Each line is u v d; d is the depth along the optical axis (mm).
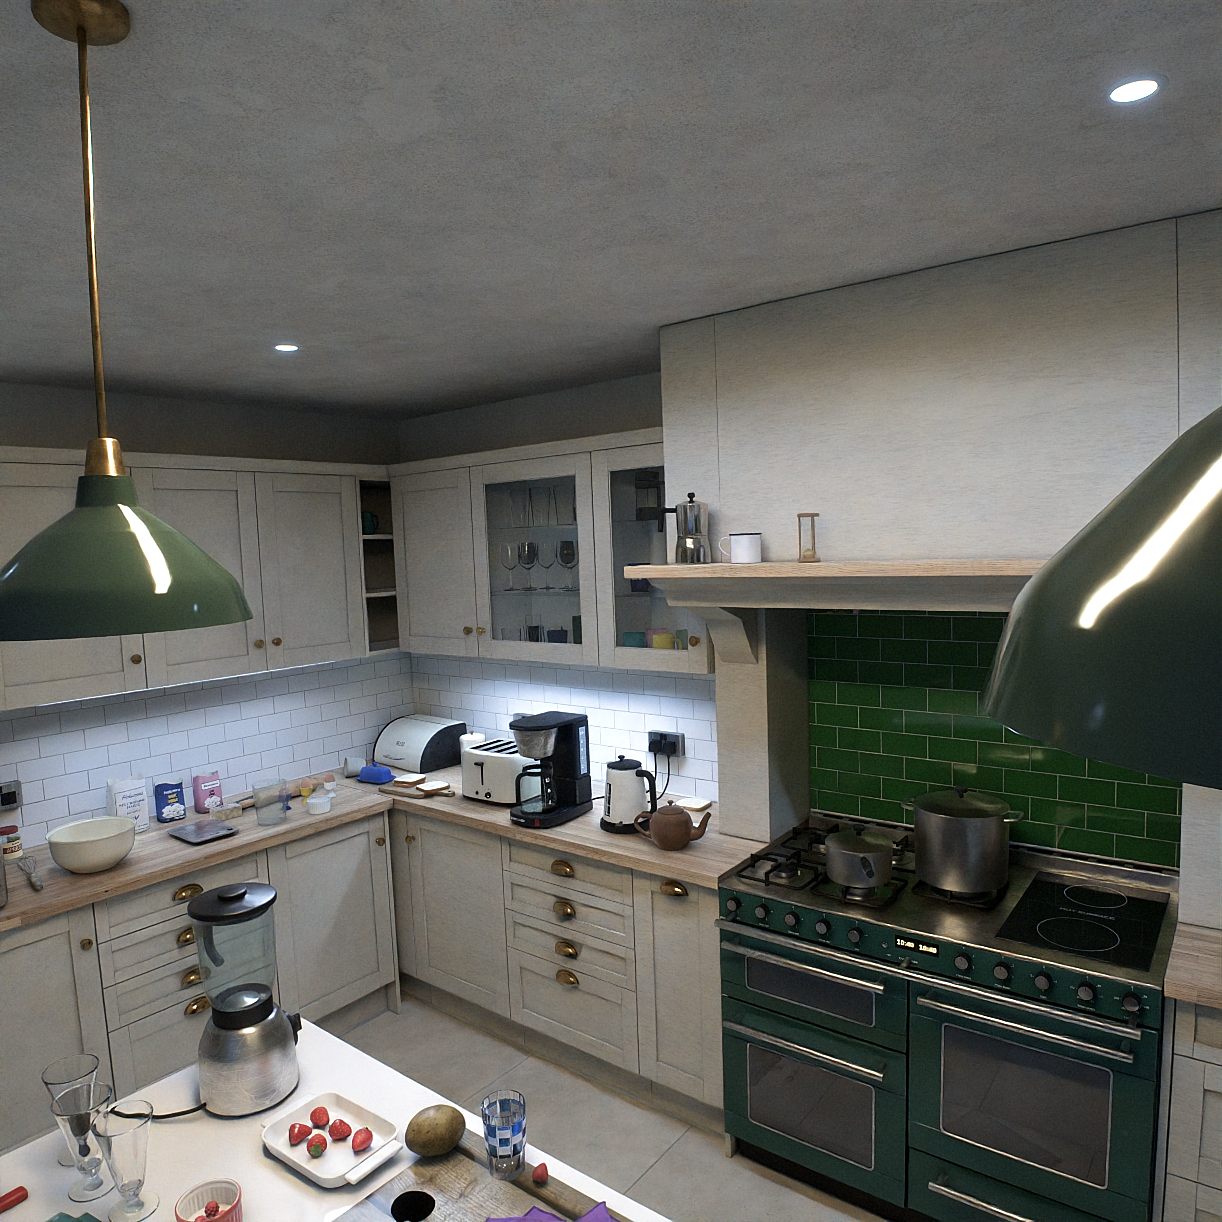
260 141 1267
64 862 2567
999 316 1924
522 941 3032
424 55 1064
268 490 3226
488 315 2305
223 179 1389
